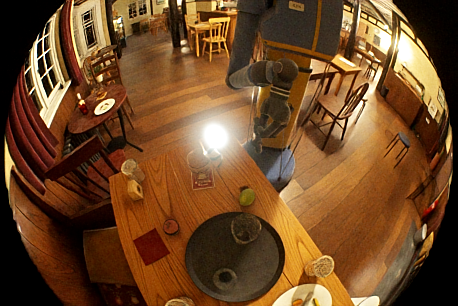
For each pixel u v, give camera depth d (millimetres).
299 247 570
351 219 1304
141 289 442
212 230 616
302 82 1011
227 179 760
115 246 663
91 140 610
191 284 484
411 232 989
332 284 446
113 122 2101
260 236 602
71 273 409
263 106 484
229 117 2122
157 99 2389
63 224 606
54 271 258
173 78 2787
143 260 521
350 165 1697
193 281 474
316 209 1401
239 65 820
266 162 1499
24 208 246
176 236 599
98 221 787
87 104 1180
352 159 1751
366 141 1951
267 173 1431
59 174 551
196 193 716
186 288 472
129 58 3820
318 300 407
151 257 533
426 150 1900
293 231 613
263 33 648
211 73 2868
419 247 682
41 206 429
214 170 788
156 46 4272
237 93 2459
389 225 1173
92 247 618
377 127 2176
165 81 2731
